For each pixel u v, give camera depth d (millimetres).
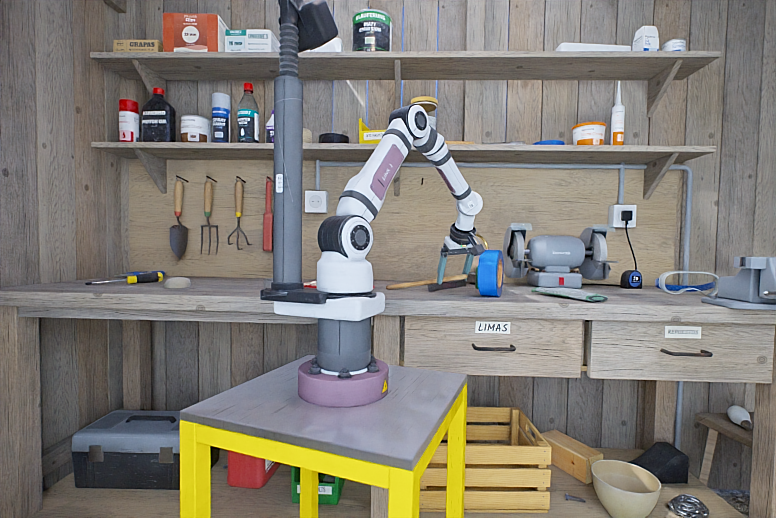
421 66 1476
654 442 1540
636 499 1118
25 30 1250
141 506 1209
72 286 1205
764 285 933
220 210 1651
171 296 1042
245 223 1649
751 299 969
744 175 1636
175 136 1560
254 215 1647
